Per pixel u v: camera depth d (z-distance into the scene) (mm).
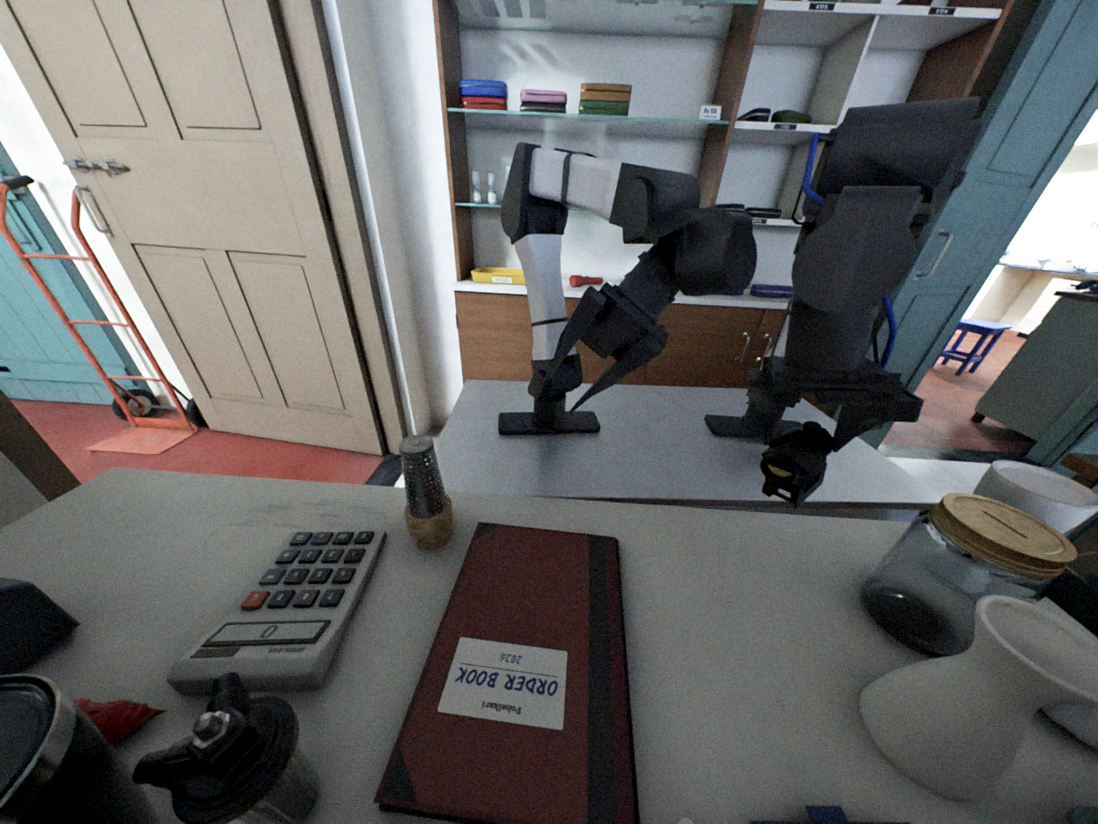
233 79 1059
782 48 1156
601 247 1486
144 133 1188
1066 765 262
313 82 1054
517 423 672
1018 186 1249
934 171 223
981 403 2336
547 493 521
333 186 1190
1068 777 256
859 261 207
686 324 1357
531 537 402
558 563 374
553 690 274
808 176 247
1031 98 1075
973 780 229
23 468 500
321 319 1430
